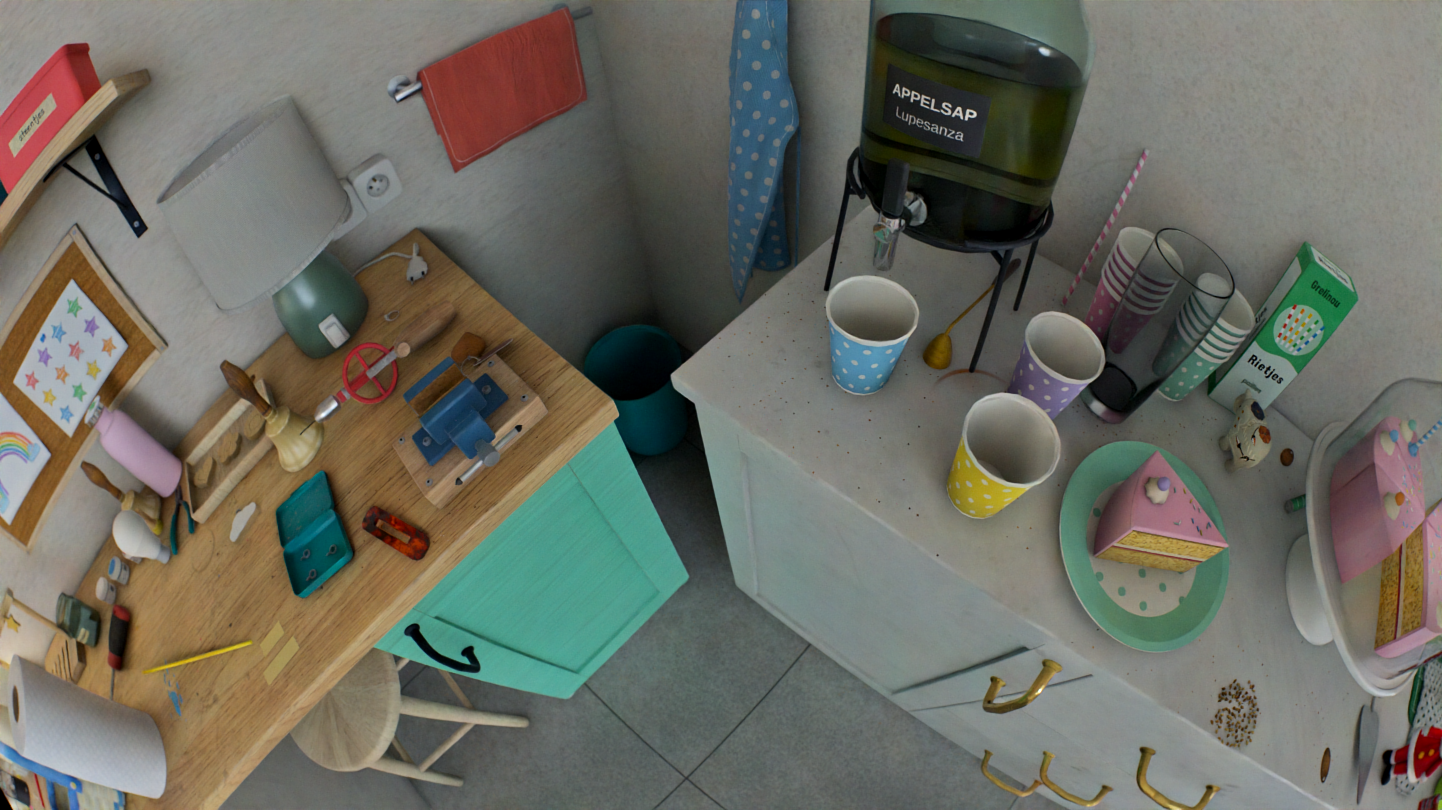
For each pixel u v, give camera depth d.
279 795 0.424
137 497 0.396
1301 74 0.213
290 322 0.523
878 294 0.430
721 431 0.512
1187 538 0.283
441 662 0.456
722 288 1.130
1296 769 0.178
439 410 0.409
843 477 0.405
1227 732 0.229
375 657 0.612
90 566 0.355
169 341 0.456
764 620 1.075
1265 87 0.253
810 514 0.522
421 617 0.461
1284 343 0.321
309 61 0.463
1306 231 0.293
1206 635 0.285
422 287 0.652
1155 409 0.420
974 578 0.348
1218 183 0.351
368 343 0.514
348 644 0.363
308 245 0.453
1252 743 0.214
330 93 0.519
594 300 1.220
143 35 0.222
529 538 0.570
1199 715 0.247
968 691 0.553
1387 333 0.247
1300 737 0.196
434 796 0.799
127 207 0.318
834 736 0.912
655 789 0.853
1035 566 0.347
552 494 0.552
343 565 0.408
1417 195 0.158
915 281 0.532
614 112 0.955
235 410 0.520
